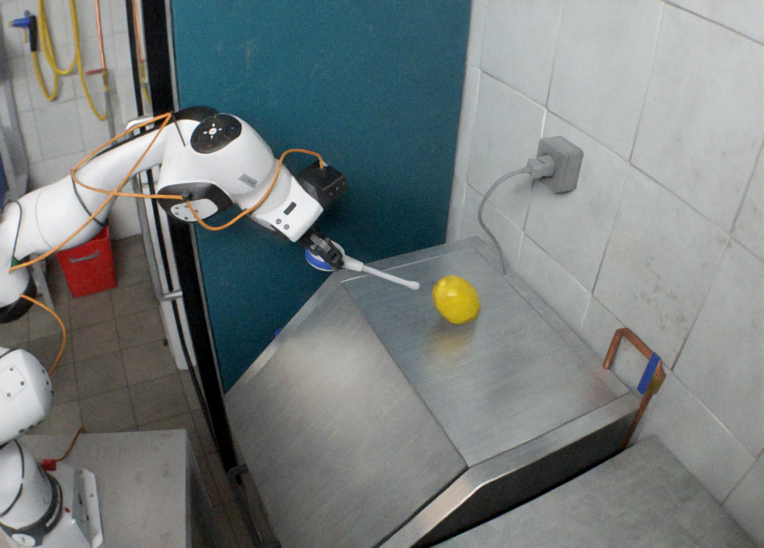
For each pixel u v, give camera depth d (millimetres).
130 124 943
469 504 822
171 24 872
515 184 1134
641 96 793
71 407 1977
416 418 905
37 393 637
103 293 2486
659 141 787
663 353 875
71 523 773
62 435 997
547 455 845
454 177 1331
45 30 2022
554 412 908
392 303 1097
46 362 2136
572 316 1070
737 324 729
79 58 2142
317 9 958
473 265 1198
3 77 2061
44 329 2280
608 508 807
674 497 817
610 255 943
